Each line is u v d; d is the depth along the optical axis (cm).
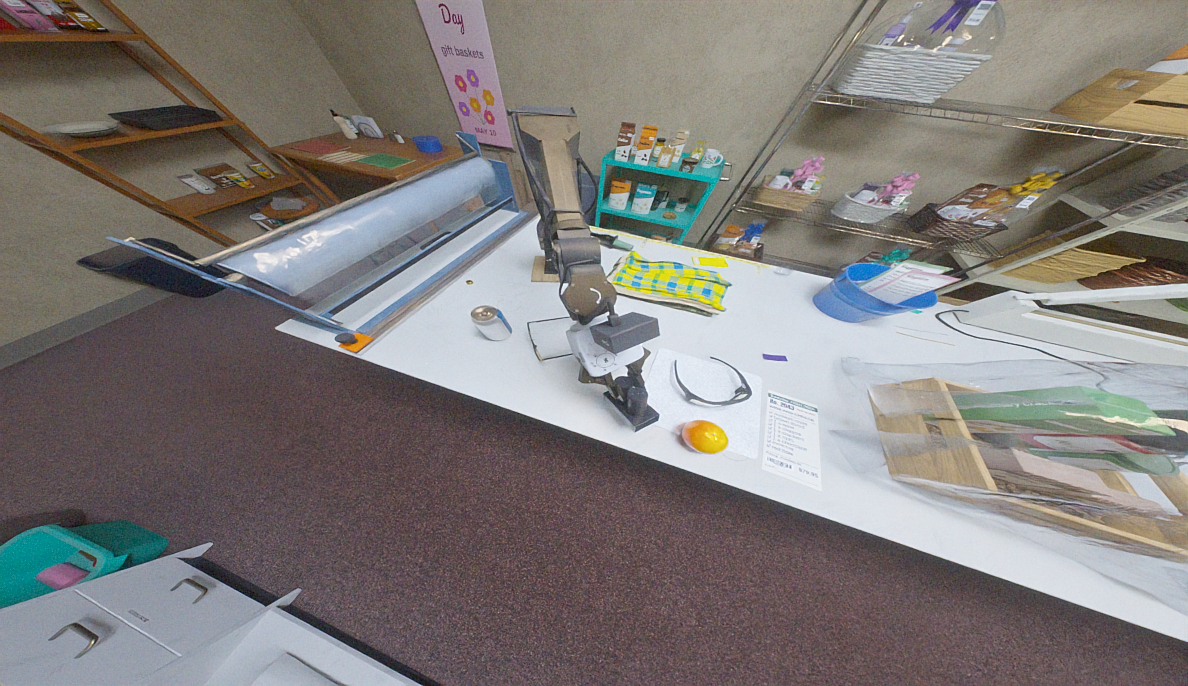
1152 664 86.6
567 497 106.4
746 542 100.7
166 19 123.7
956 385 43.6
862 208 134.0
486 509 102.3
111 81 119.1
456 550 94.0
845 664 82.5
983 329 68.5
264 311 157.8
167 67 129.0
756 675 79.9
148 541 87.3
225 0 134.5
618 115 152.4
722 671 80.0
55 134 106.2
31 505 94.7
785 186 142.9
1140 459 35.9
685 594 90.4
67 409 116.0
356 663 71.4
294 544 92.4
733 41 113.2
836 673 81.2
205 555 89.3
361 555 91.7
